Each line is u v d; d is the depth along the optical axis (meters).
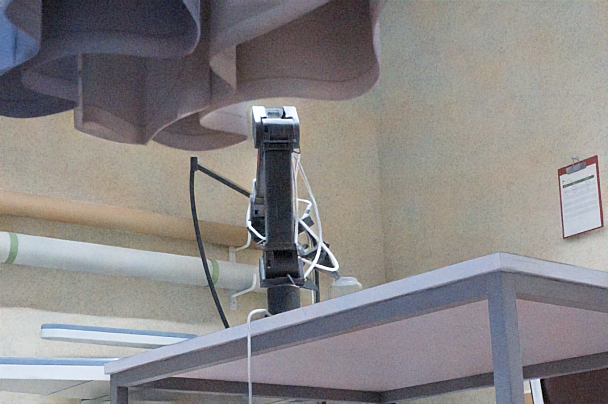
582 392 2.622
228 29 0.832
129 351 3.657
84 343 3.571
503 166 3.917
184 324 3.801
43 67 0.904
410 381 2.743
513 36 3.953
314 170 4.295
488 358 2.424
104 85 1.009
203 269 3.758
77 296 3.595
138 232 3.713
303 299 4.120
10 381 2.942
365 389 2.862
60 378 2.948
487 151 3.992
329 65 0.948
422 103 4.318
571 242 3.622
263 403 3.595
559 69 3.755
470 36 4.138
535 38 3.864
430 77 4.298
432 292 1.715
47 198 3.516
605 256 3.502
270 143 2.136
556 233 3.679
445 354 2.351
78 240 3.643
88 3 0.835
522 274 1.644
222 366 2.410
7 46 0.843
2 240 3.367
